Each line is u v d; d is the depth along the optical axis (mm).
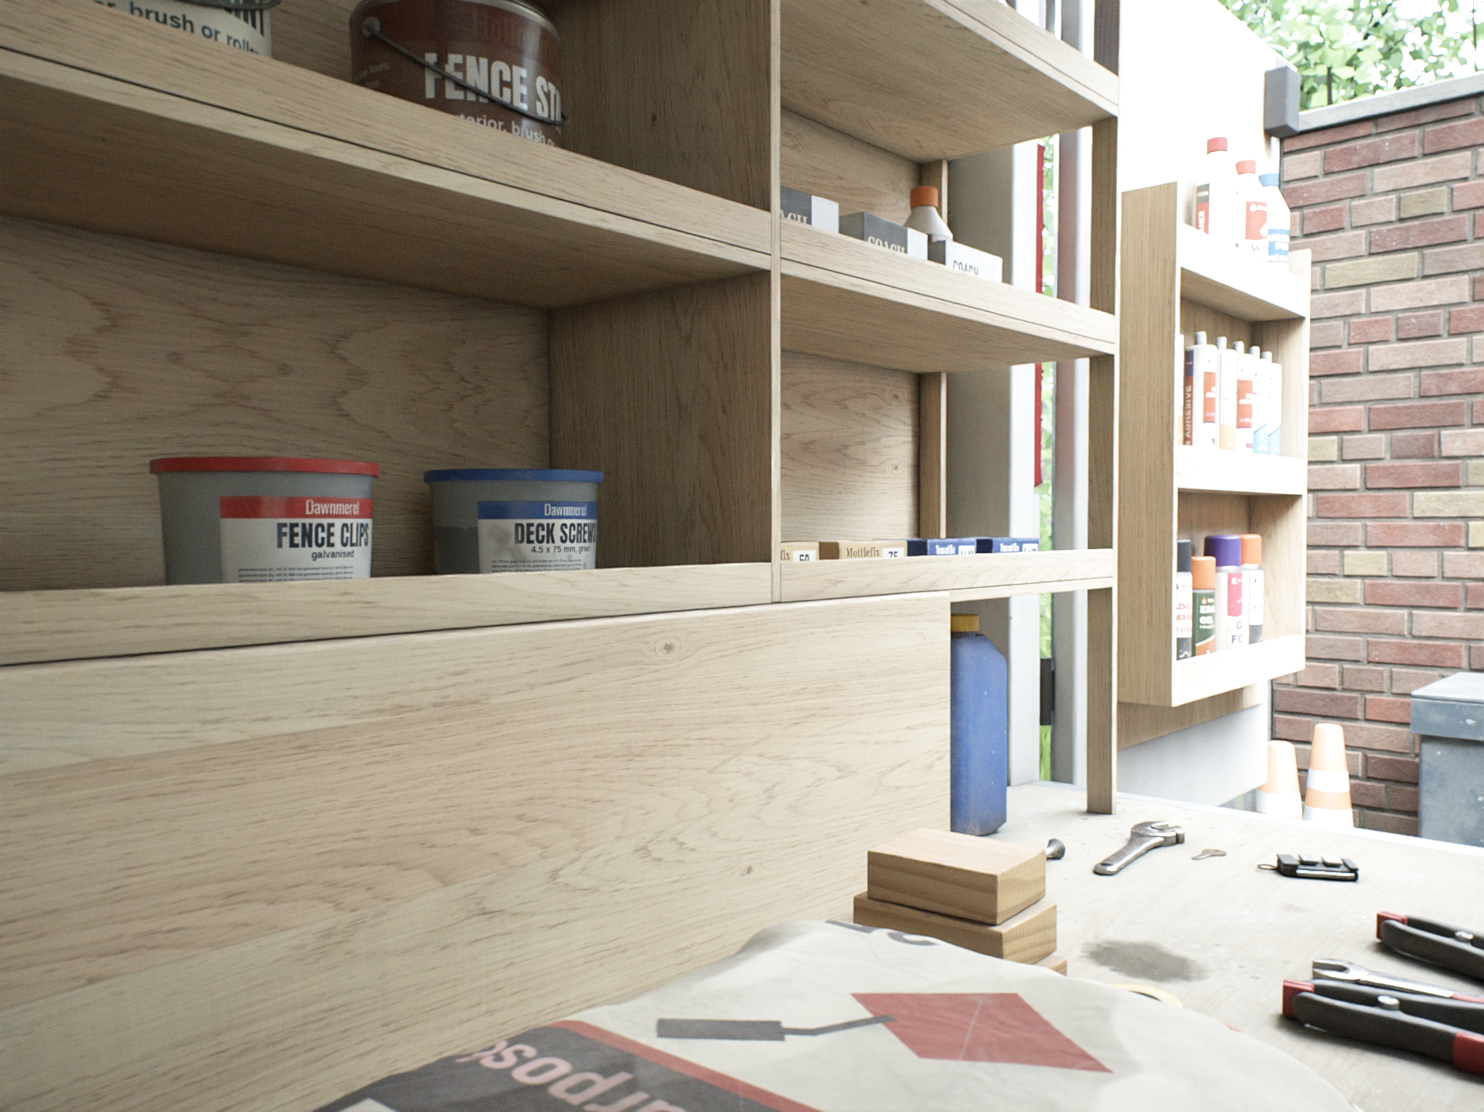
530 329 1171
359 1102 468
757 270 998
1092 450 1522
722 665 938
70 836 587
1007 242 1663
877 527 1621
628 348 1112
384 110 724
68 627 598
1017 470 1678
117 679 601
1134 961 1010
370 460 1043
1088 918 1123
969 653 1378
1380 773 3130
